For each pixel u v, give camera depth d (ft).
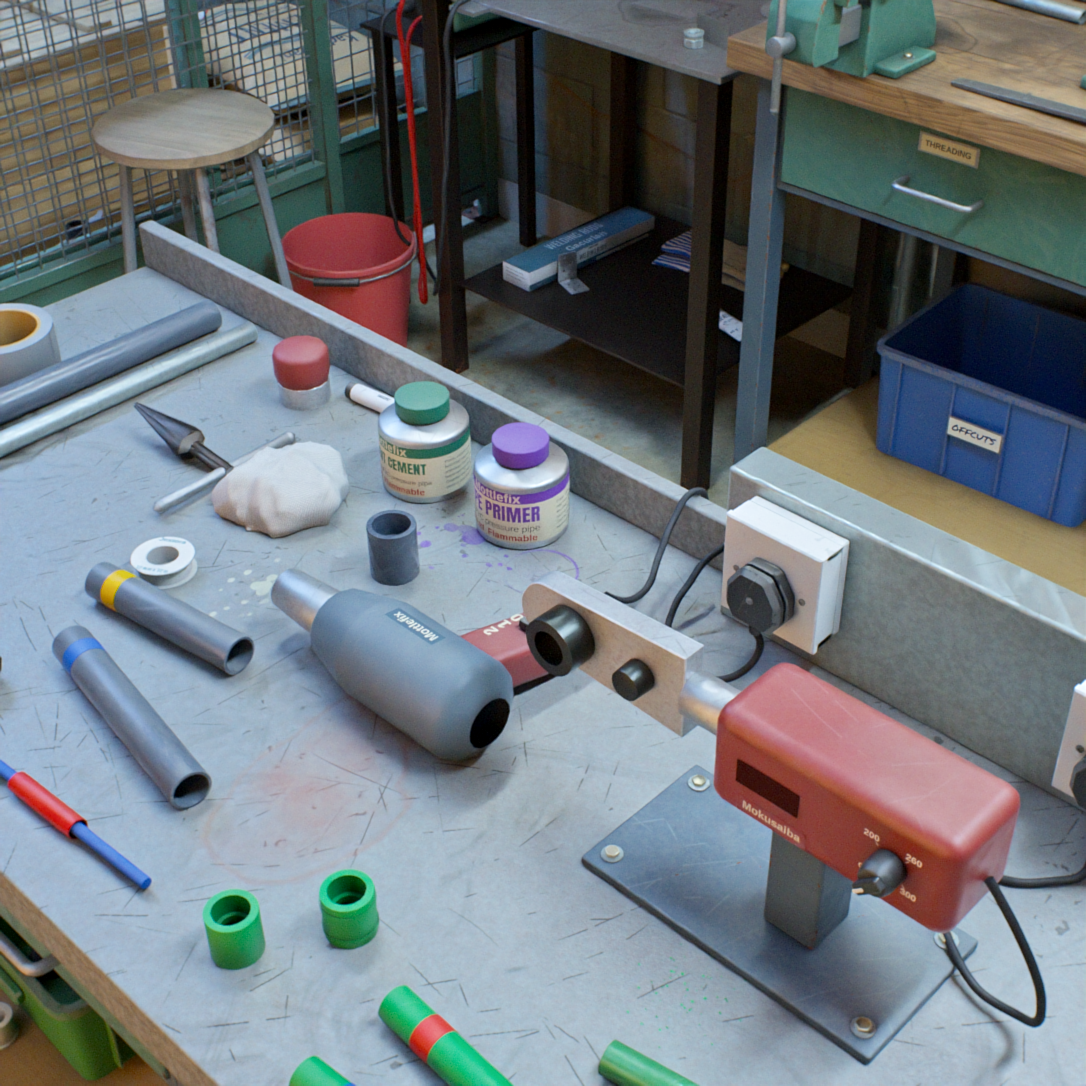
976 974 3.268
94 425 4.989
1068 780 3.453
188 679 4.025
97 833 3.608
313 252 11.068
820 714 3.056
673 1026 3.175
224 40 12.223
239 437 4.924
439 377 4.882
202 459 4.751
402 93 13.051
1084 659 3.427
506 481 4.333
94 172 11.350
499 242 12.469
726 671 4.026
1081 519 8.310
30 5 11.325
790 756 2.988
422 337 11.277
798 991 3.207
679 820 3.584
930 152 7.231
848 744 2.989
